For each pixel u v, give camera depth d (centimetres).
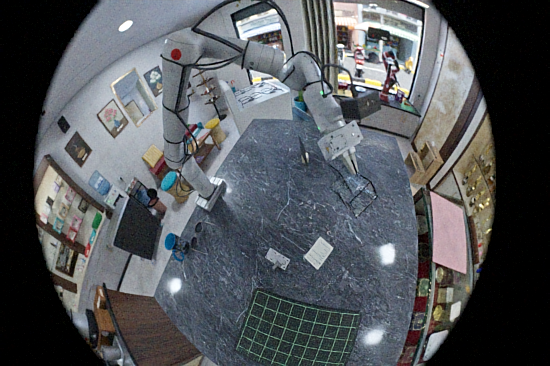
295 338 29.8
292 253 49.7
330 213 54.8
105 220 113.7
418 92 118.0
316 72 26.2
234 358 27.2
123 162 164.2
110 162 138.9
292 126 96.9
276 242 53.9
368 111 16.2
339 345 23.6
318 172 68.6
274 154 83.8
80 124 70.8
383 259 36.4
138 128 180.7
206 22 175.2
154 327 55.5
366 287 33.3
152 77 172.1
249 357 27.2
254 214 63.9
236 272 49.7
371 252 40.0
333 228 50.8
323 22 97.5
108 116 117.0
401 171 53.6
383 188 52.7
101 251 99.3
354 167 28.4
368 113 16.3
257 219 62.0
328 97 26.3
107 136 125.1
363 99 15.4
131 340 26.7
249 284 45.9
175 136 37.6
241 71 262.7
